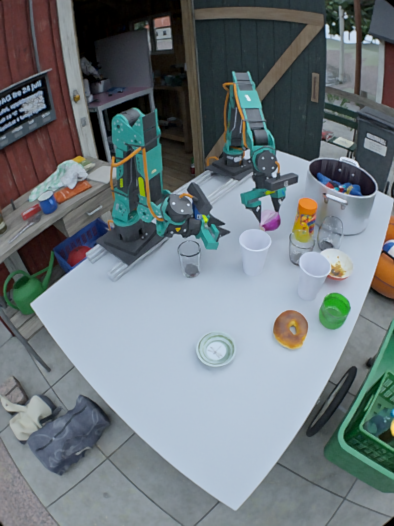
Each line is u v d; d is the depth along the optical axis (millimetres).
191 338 719
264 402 582
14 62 1019
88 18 3726
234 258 906
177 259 921
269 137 803
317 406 1338
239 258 904
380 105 2669
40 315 794
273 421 547
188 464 495
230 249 935
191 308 785
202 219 815
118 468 1188
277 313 749
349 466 756
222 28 1673
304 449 1177
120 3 3178
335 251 841
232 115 999
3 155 1272
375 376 1104
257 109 826
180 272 881
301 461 1131
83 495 1043
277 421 545
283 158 1388
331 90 3062
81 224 1382
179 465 494
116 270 863
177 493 1081
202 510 1005
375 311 1714
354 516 806
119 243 917
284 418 548
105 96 2940
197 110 2344
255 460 488
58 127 1482
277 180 778
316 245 920
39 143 1431
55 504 973
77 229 1375
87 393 1498
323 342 670
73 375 1581
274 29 1493
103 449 1255
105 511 987
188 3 1640
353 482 964
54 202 1246
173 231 788
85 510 977
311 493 986
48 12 980
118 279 879
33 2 853
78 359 687
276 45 1579
